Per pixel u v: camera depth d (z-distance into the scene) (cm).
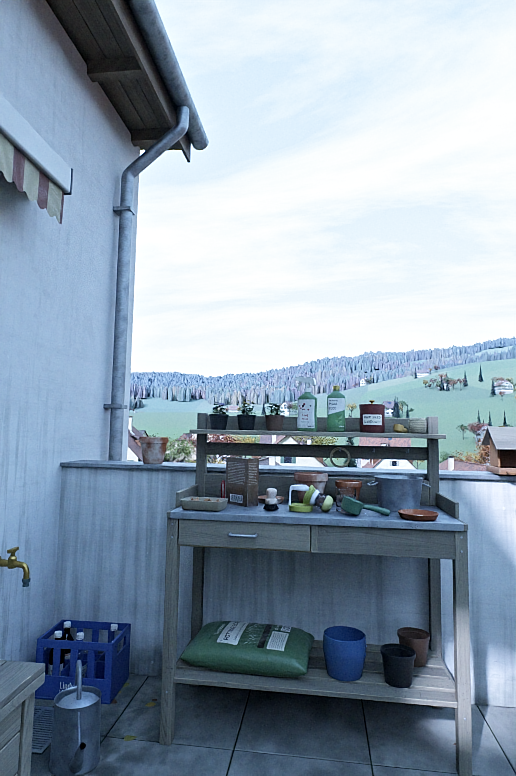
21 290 227.5
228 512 200.5
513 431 237.2
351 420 241.5
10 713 122.6
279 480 240.8
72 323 274.2
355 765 183.6
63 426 265.3
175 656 198.1
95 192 300.9
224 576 247.3
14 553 210.2
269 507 206.1
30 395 235.1
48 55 248.6
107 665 222.3
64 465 261.1
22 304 228.4
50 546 253.3
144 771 178.1
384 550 189.4
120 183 337.9
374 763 185.0
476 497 235.4
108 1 237.1
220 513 197.7
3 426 215.3
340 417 231.8
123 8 250.3
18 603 226.8
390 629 234.8
